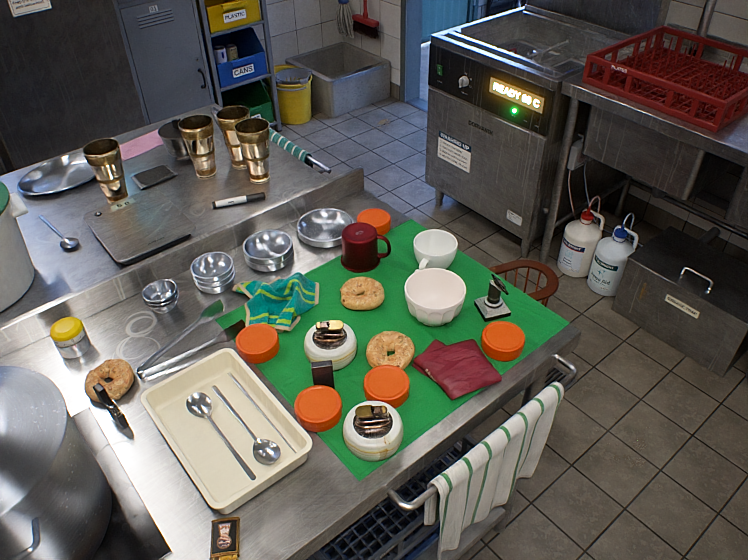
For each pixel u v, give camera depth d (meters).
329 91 3.683
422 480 1.693
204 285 1.265
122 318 1.235
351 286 1.259
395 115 3.808
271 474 0.909
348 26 3.918
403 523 1.607
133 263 1.371
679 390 2.125
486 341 1.130
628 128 2.074
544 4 2.710
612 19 2.487
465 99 2.480
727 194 2.530
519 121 2.306
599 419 2.040
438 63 2.511
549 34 2.744
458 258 1.365
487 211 2.682
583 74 2.083
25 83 2.444
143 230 1.417
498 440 1.033
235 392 1.082
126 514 0.903
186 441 1.004
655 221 2.862
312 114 3.839
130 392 1.088
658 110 1.924
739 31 2.215
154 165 1.707
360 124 3.721
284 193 1.582
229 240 1.383
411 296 1.220
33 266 1.369
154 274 1.294
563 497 1.825
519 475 1.252
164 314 1.242
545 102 2.170
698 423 2.016
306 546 0.875
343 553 1.437
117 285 1.247
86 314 1.233
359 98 3.849
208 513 0.909
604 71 2.141
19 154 2.569
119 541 0.871
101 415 1.049
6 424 0.742
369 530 1.475
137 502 0.919
